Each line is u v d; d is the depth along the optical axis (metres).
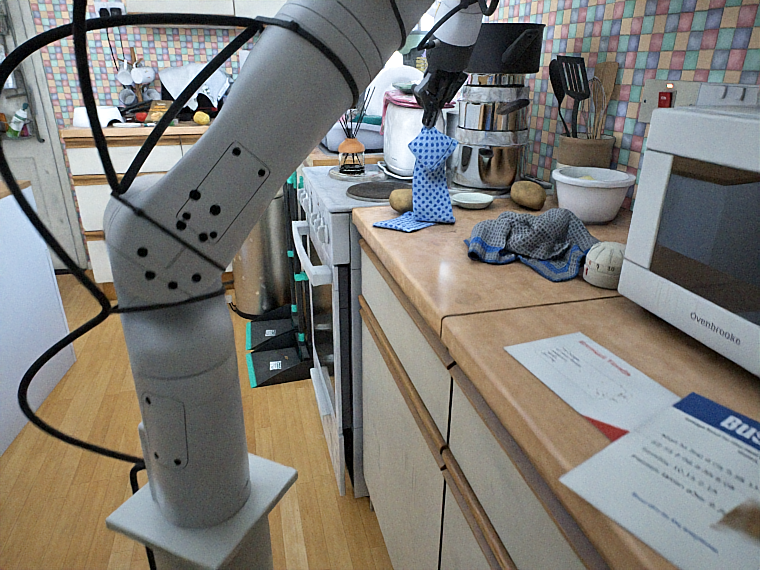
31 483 1.624
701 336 0.589
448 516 0.797
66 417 1.922
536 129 1.518
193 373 0.452
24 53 0.361
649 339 0.633
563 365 0.576
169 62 2.957
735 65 0.902
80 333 0.465
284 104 0.401
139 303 0.468
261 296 2.595
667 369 0.571
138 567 1.358
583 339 0.629
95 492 1.591
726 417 0.492
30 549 1.406
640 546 0.363
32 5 2.706
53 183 3.038
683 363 0.583
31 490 1.597
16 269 1.860
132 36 2.866
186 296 0.420
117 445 1.785
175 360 0.442
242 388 2.097
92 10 2.778
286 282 2.659
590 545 0.449
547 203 1.229
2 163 0.379
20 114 2.757
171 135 2.563
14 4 2.686
